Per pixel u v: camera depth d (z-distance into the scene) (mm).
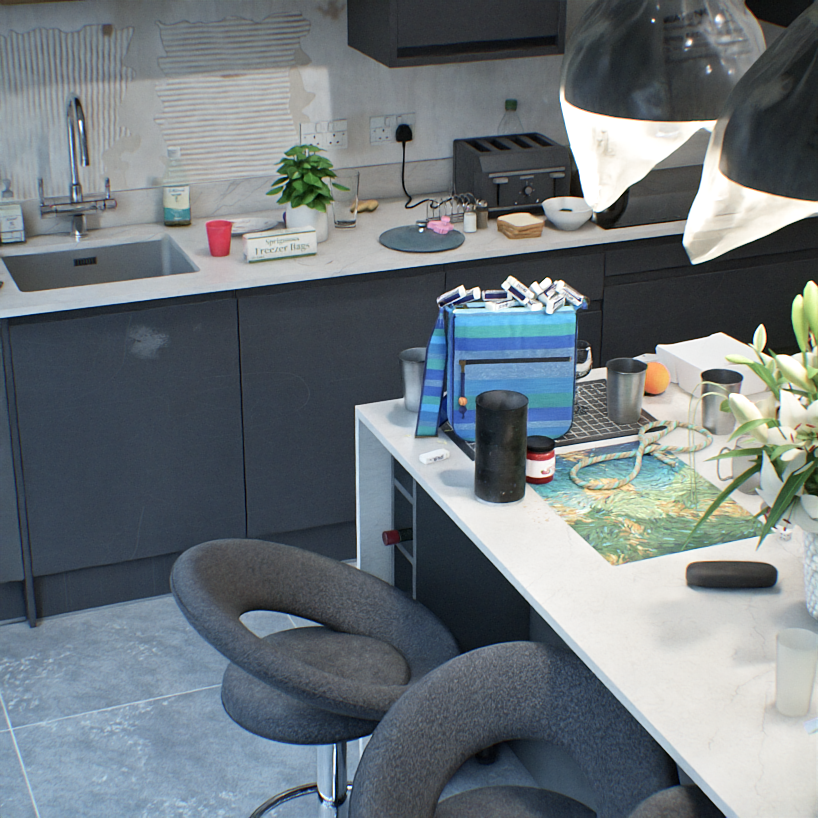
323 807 3354
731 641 2797
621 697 2662
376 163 5179
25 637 4591
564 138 5392
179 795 3942
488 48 4819
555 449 3495
